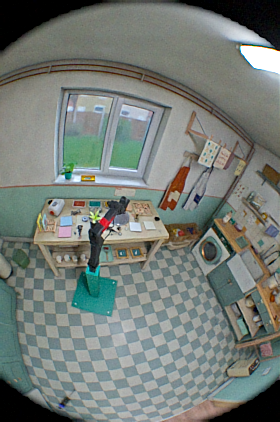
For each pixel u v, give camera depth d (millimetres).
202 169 1738
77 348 888
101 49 365
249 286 1261
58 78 554
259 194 1593
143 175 1752
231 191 2187
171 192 1791
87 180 1379
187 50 275
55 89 624
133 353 1019
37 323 913
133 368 845
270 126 611
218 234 1935
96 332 1133
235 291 1481
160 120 1288
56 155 1152
